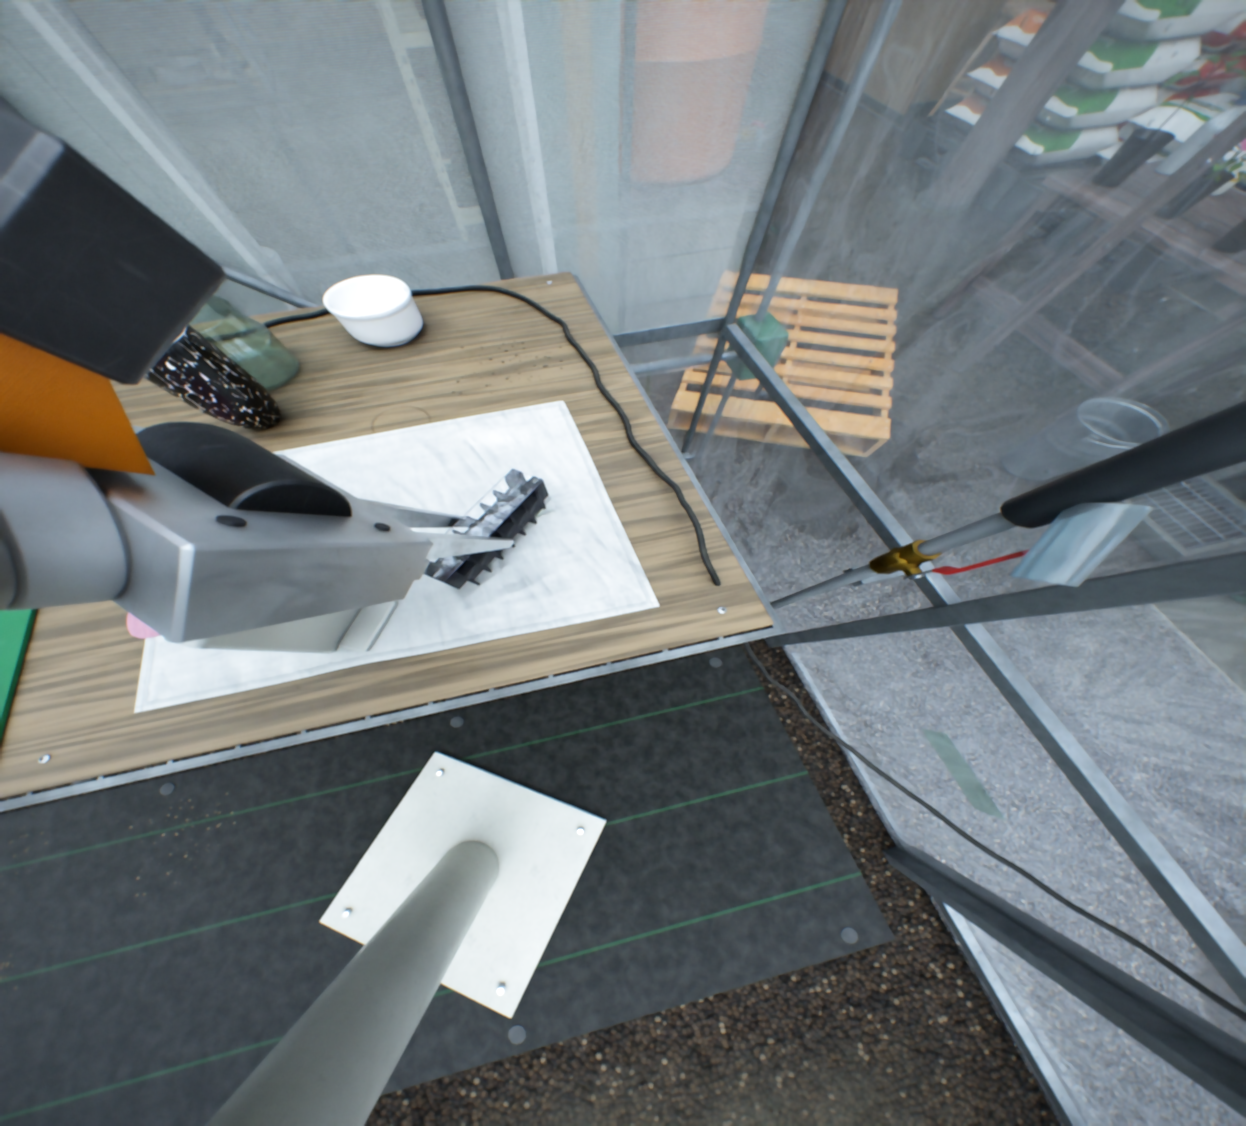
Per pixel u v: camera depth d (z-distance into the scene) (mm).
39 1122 666
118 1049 702
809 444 593
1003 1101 663
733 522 1162
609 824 839
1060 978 493
